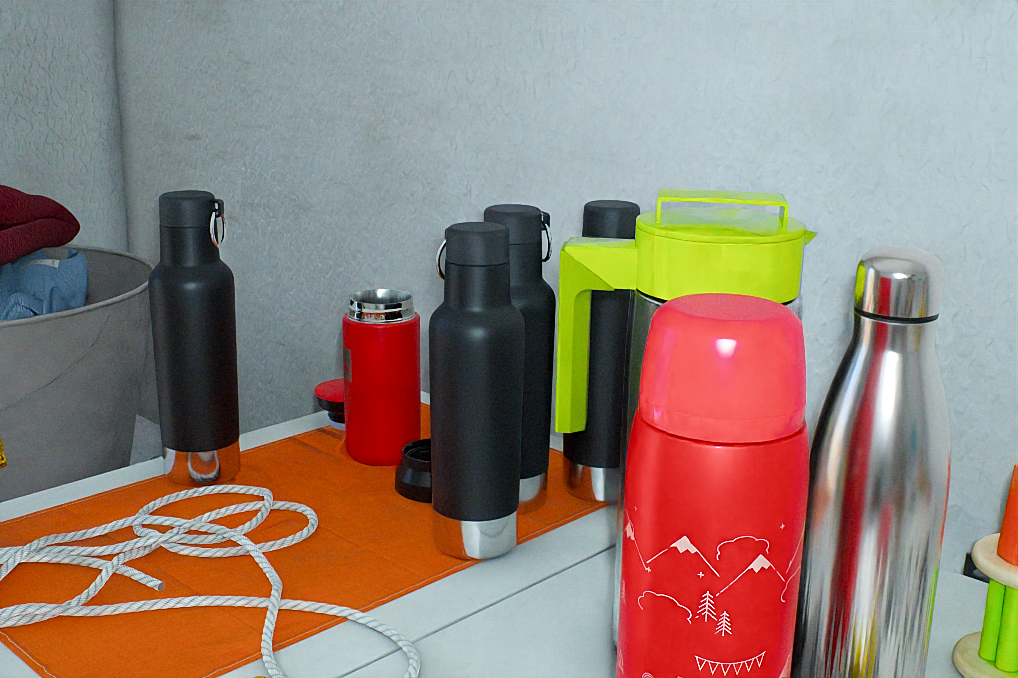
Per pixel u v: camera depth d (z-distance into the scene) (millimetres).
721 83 1151
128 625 843
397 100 1481
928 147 1019
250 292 1790
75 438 1305
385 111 1500
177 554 951
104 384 1317
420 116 1457
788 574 570
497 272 899
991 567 763
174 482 1084
